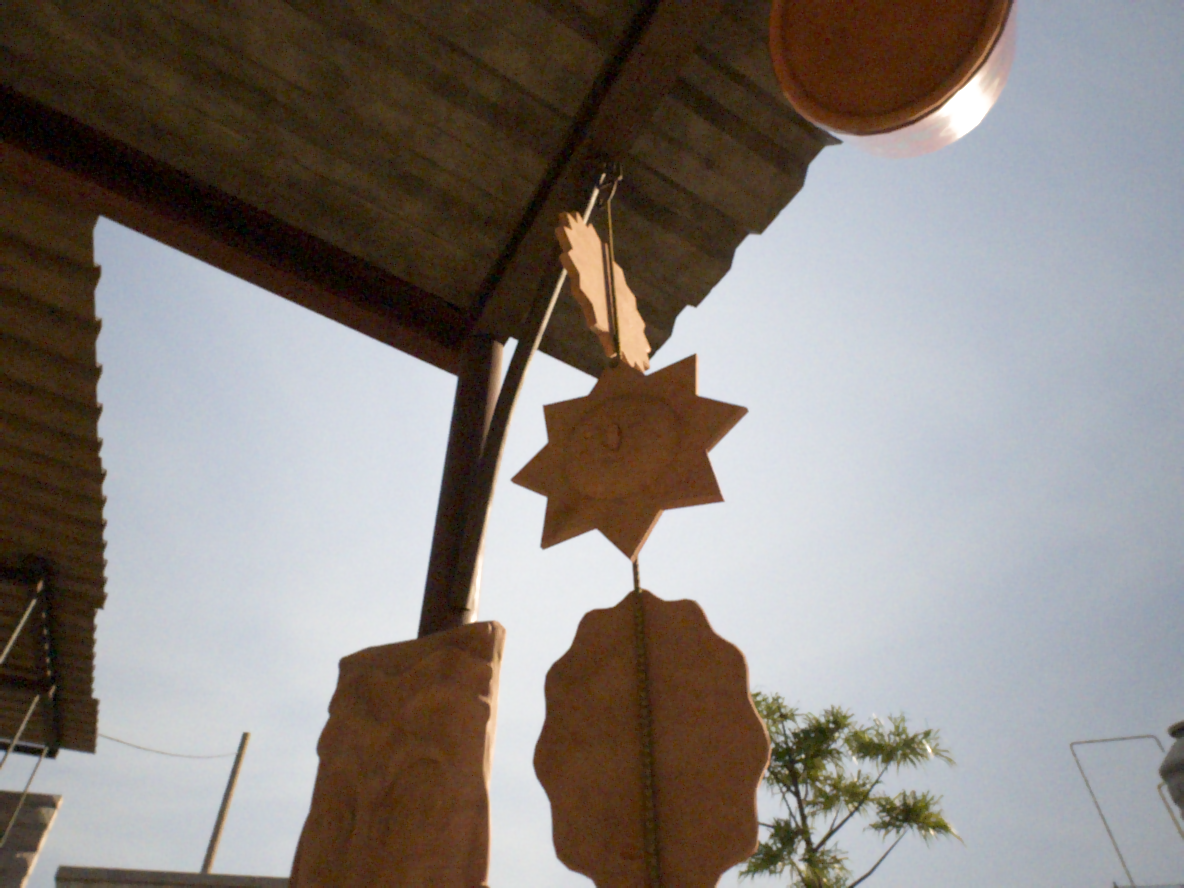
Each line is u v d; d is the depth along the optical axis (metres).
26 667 2.755
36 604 2.235
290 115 0.864
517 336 1.091
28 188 1.065
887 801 12.872
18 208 1.078
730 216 0.903
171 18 0.799
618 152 0.745
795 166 0.860
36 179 0.826
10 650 2.633
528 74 0.789
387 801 0.531
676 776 0.330
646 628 0.388
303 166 0.897
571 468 0.458
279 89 0.850
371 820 0.520
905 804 12.543
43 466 1.666
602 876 0.307
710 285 0.986
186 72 0.823
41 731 3.387
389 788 0.534
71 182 0.825
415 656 0.616
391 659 0.627
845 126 0.320
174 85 0.832
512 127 0.848
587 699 0.366
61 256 1.178
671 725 0.347
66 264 1.183
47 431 1.569
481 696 0.568
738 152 0.838
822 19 0.313
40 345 1.324
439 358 0.994
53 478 1.705
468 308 1.038
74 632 2.491
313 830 0.546
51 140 0.880
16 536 1.970
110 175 0.897
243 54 0.798
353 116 0.842
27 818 3.194
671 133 0.827
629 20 0.725
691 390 0.458
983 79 0.317
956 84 0.294
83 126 0.868
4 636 2.537
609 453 0.446
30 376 1.400
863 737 13.307
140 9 0.795
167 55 0.816
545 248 0.840
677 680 0.363
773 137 0.846
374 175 0.900
